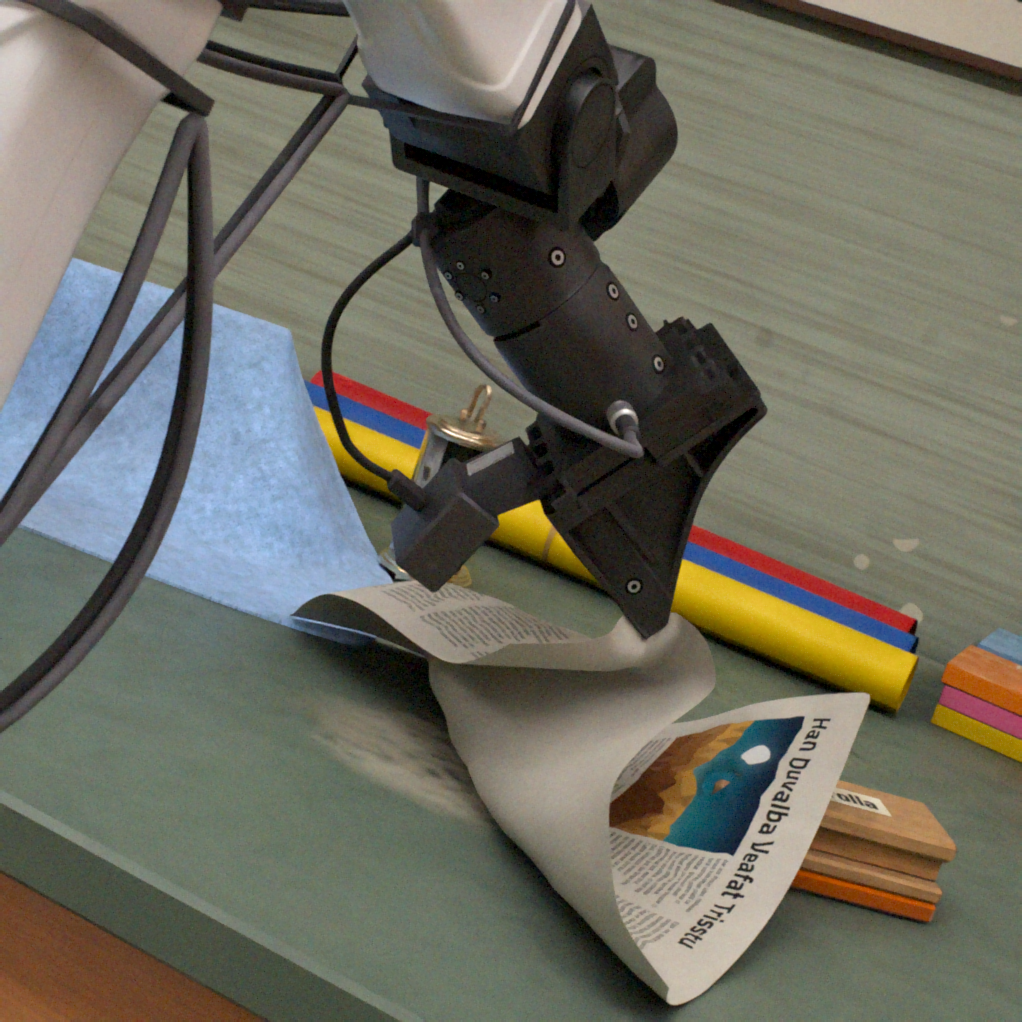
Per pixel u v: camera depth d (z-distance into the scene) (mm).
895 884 869
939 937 868
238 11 482
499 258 734
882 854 873
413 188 1573
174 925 676
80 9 432
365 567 1129
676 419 759
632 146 773
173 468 510
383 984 657
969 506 1416
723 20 1459
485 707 875
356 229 1597
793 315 1456
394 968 671
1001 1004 817
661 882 806
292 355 1134
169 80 460
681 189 1483
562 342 750
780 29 1442
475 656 831
